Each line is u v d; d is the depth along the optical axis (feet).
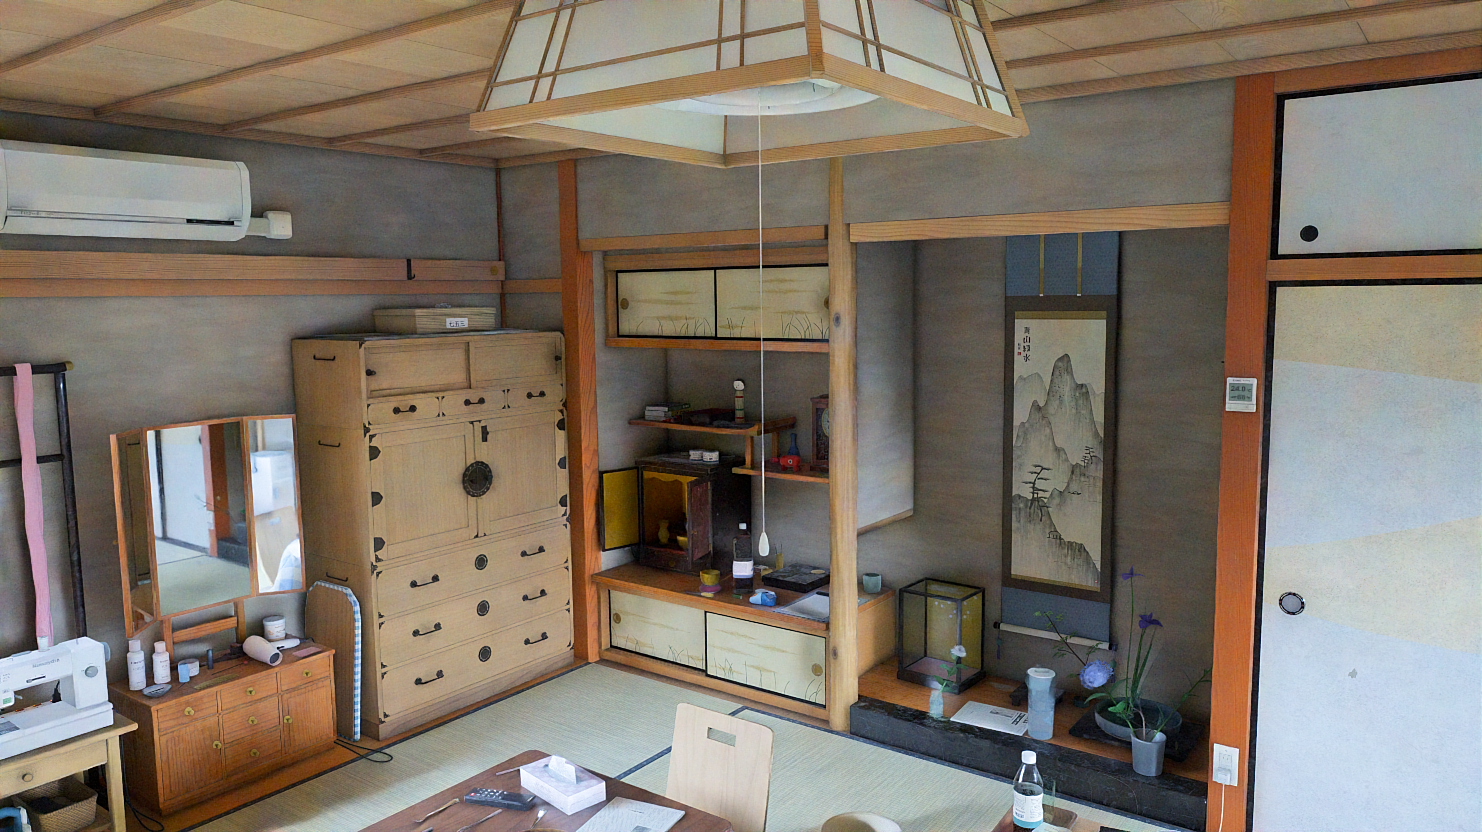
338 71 9.813
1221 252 11.999
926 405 14.446
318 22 8.060
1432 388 9.341
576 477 15.860
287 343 13.647
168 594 12.133
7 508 11.167
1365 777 9.963
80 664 10.452
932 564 14.629
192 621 12.839
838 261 12.758
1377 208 9.460
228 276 12.819
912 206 12.115
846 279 12.778
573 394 15.725
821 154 5.343
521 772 9.086
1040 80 10.636
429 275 15.220
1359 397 9.689
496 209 16.348
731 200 13.668
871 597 14.621
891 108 5.048
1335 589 9.962
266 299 13.382
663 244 14.452
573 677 15.427
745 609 14.254
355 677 13.192
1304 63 9.507
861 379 13.307
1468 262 8.968
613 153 14.746
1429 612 9.520
